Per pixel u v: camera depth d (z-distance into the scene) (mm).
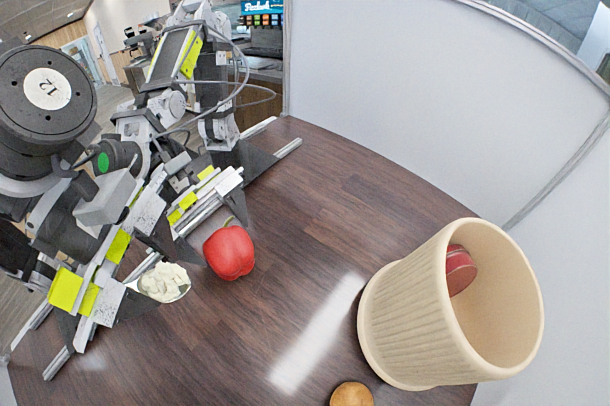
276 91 1172
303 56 595
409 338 217
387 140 641
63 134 56
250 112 1421
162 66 242
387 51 430
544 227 307
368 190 590
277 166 635
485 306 274
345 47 492
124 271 420
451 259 258
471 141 441
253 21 1169
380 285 338
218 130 446
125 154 205
